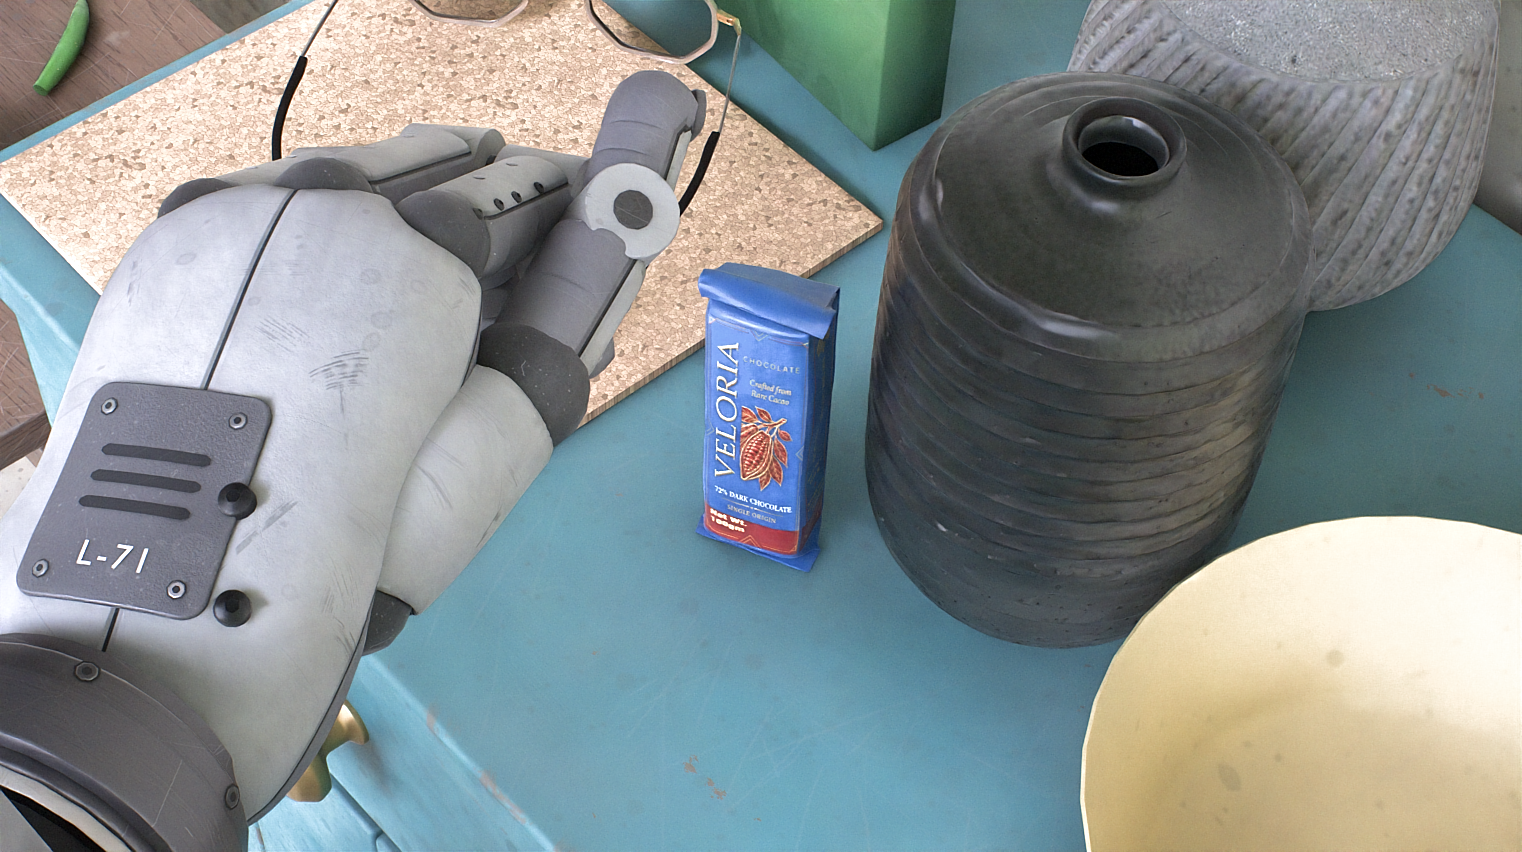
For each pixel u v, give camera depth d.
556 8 0.881
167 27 1.479
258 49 0.862
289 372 0.391
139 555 0.376
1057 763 0.687
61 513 0.385
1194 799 0.670
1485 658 0.676
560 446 0.756
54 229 0.802
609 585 0.722
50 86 1.431
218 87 0.848
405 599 0.399
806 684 0.702
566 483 0.746
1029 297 0.586
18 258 0.799
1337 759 0.685
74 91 1.439
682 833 0.669
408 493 0.395
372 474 0.389
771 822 0.672
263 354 0.393
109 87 1.443
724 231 0.812
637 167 0.436
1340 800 0.678
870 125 0.837
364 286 0.399
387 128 0.838
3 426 1.274
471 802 0.741
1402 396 0.781
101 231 0.802
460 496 0.400
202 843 0.354
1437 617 0.674
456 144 0.460
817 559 0.731
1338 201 0.703
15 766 0.342
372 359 0.393
